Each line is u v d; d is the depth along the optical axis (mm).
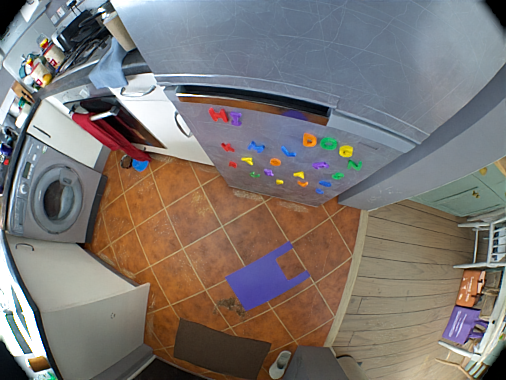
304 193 849
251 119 388
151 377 621
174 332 935
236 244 1083
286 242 1072
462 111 210
